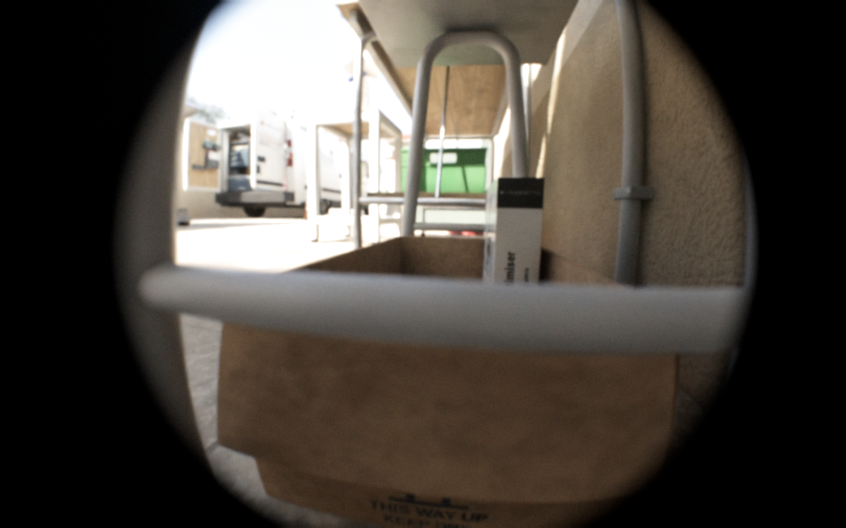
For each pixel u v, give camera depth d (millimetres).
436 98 1353
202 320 393
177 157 81
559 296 59
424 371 105
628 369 97
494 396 101
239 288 66
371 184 1379
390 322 60
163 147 73
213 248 1168
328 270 221
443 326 59
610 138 433
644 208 341
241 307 65
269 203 5311
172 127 74
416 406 103
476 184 974
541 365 101
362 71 783
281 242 1456
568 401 98
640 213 341
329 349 111
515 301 59
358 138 800
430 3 377
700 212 242
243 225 3059
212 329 366
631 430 93
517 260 275
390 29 442
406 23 426
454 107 1469
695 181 248
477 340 60
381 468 100
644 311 55
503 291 62
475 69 1052
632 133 329
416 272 454
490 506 120
